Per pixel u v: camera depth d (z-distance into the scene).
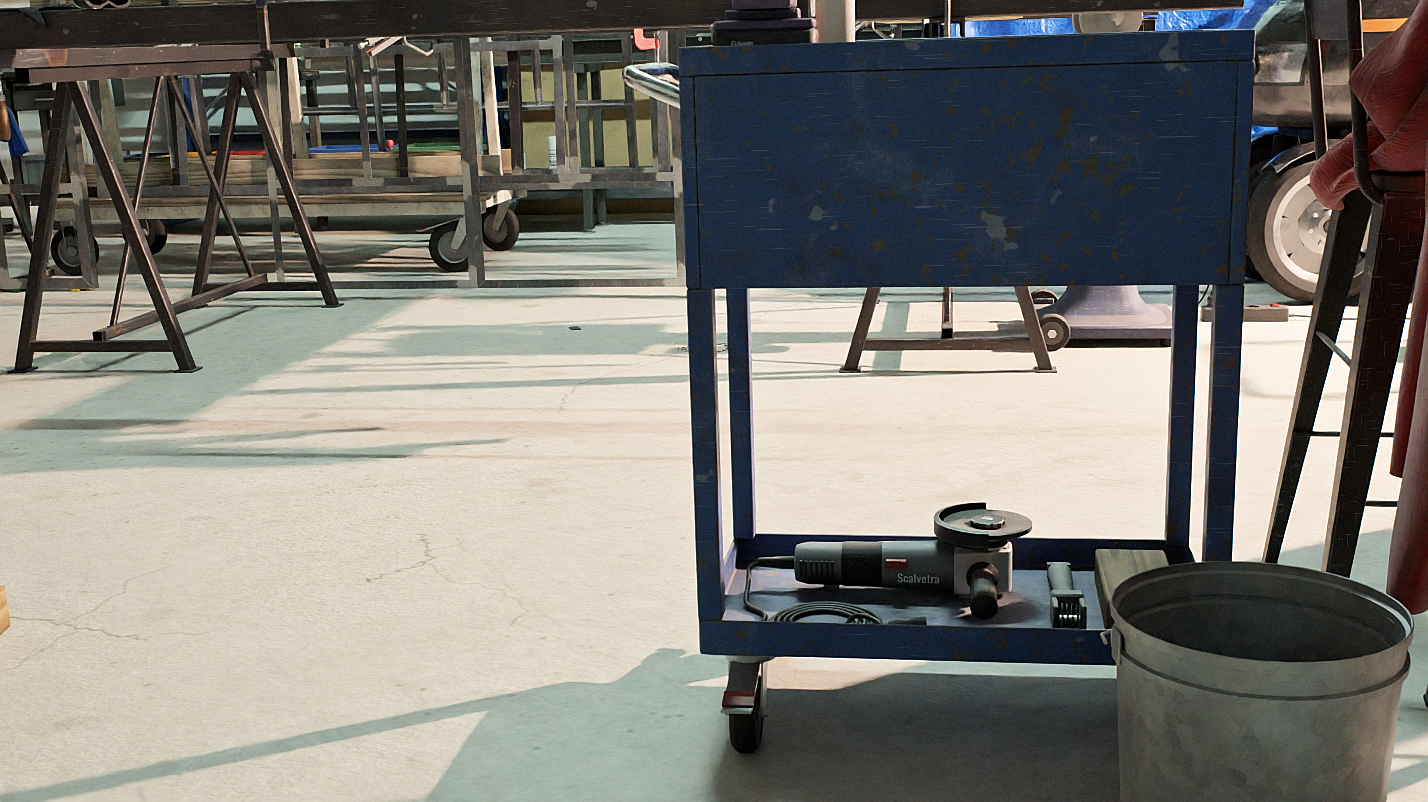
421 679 2.192
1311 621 1.639
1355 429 2.069
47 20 3.836
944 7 3.519
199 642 2.356
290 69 6.422
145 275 4.320
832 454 3.294
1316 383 2.421
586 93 7.077
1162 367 4.024
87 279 5.920
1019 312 4.866
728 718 2.034
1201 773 1.465
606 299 5.362
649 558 2.672
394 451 3.434
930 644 1.864
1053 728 1.975
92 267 5.917
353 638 2.352
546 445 3.443
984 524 2.035
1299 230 4.792
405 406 3.861
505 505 3.005
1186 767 1.474
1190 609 1.671
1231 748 1.442
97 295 5.822
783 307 5.092
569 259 6.378
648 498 3.021
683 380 4.053
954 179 1.737
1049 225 1.733
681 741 1.972
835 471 3.166
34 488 3.231
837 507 2.925
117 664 2.281
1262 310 4.574
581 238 7.046
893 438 3.408
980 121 1.718
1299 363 4.019
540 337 4.709
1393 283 2.039
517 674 2.198
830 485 3.069
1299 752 1.427
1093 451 3.252
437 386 4.076
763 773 1.880
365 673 2.219
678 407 3.758
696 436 1.848
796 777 1.867
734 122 1.758
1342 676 1.411
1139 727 1.518
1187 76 1.676
